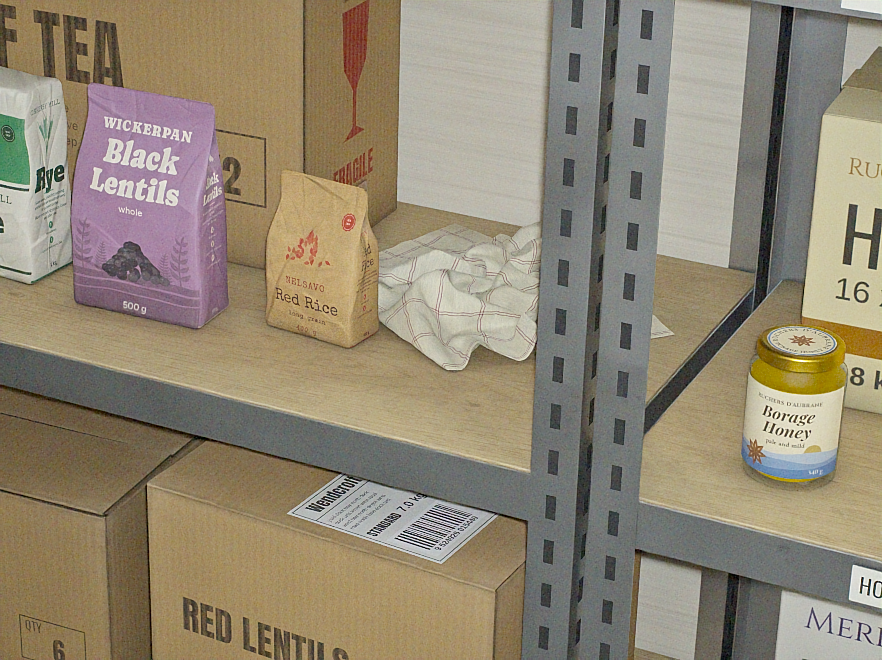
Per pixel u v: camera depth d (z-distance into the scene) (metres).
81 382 1.817
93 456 2.078
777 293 1.967
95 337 1.847
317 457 1.738
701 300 1.949
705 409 1.756
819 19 1.895
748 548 1.595
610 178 1.531
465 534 1.832
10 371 1.847
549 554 1.671
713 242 2.024
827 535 1.579
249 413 1.751
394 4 2.025
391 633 1.828
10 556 2.050
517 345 1.845
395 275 1.933
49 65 1.999
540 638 1.703
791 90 1.903
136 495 2.030
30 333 1.851
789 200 1.969
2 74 1.914
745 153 1.971
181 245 1.836
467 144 2.100
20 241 1.925
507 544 1.823
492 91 2.067
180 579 1.924
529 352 1.821
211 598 1.914
